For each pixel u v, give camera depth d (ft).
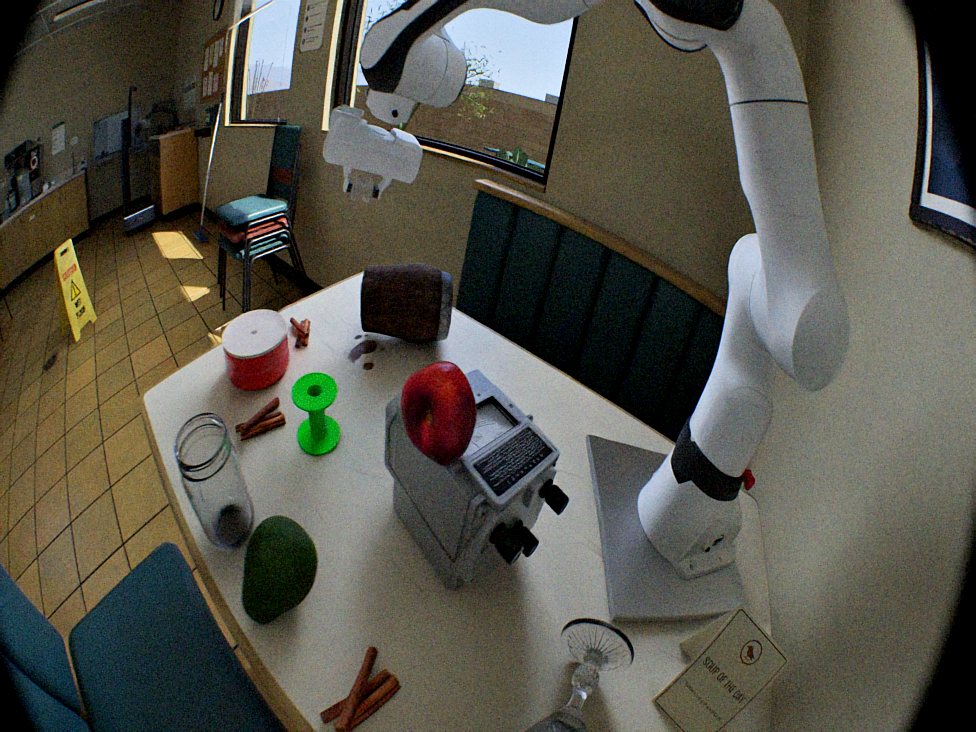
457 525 1.018
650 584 1.267
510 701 0.917
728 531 1.301
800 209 0.670
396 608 1.090
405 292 2.012
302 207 6.800
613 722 0.865
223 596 0.886
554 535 1.457
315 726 0.714
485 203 4.149
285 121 6.650
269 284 7.564
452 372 0.927
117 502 2.641
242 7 6.218
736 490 1.174
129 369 4.264
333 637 0.948
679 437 1.417
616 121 3.323
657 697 0.903
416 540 1.292
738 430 1.077
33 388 2.479
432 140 5.123
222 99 7.568
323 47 5.043
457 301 4.766
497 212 4.100
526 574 1.295
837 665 0.483
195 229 9.524
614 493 1.640
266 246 5.620
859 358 0.955
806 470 1.311
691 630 1.137
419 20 1.055
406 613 1.086
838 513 0.881
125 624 1.042
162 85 9.877
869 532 0.595
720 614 1.166
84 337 4.206
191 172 9.918
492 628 1.108
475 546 0.975
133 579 1.282
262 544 0.903
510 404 1.267
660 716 0.863
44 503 1.664
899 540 0.373
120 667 0.829
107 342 4.450
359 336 2.228
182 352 5.082
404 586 1.159
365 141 1.794
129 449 3.261
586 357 4.022
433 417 0.919
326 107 5.583
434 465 1.043
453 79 1.440
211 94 8.016
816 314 0.634
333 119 1.635
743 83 0.686
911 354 0.482
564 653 1.065
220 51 7.024
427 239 5.321
